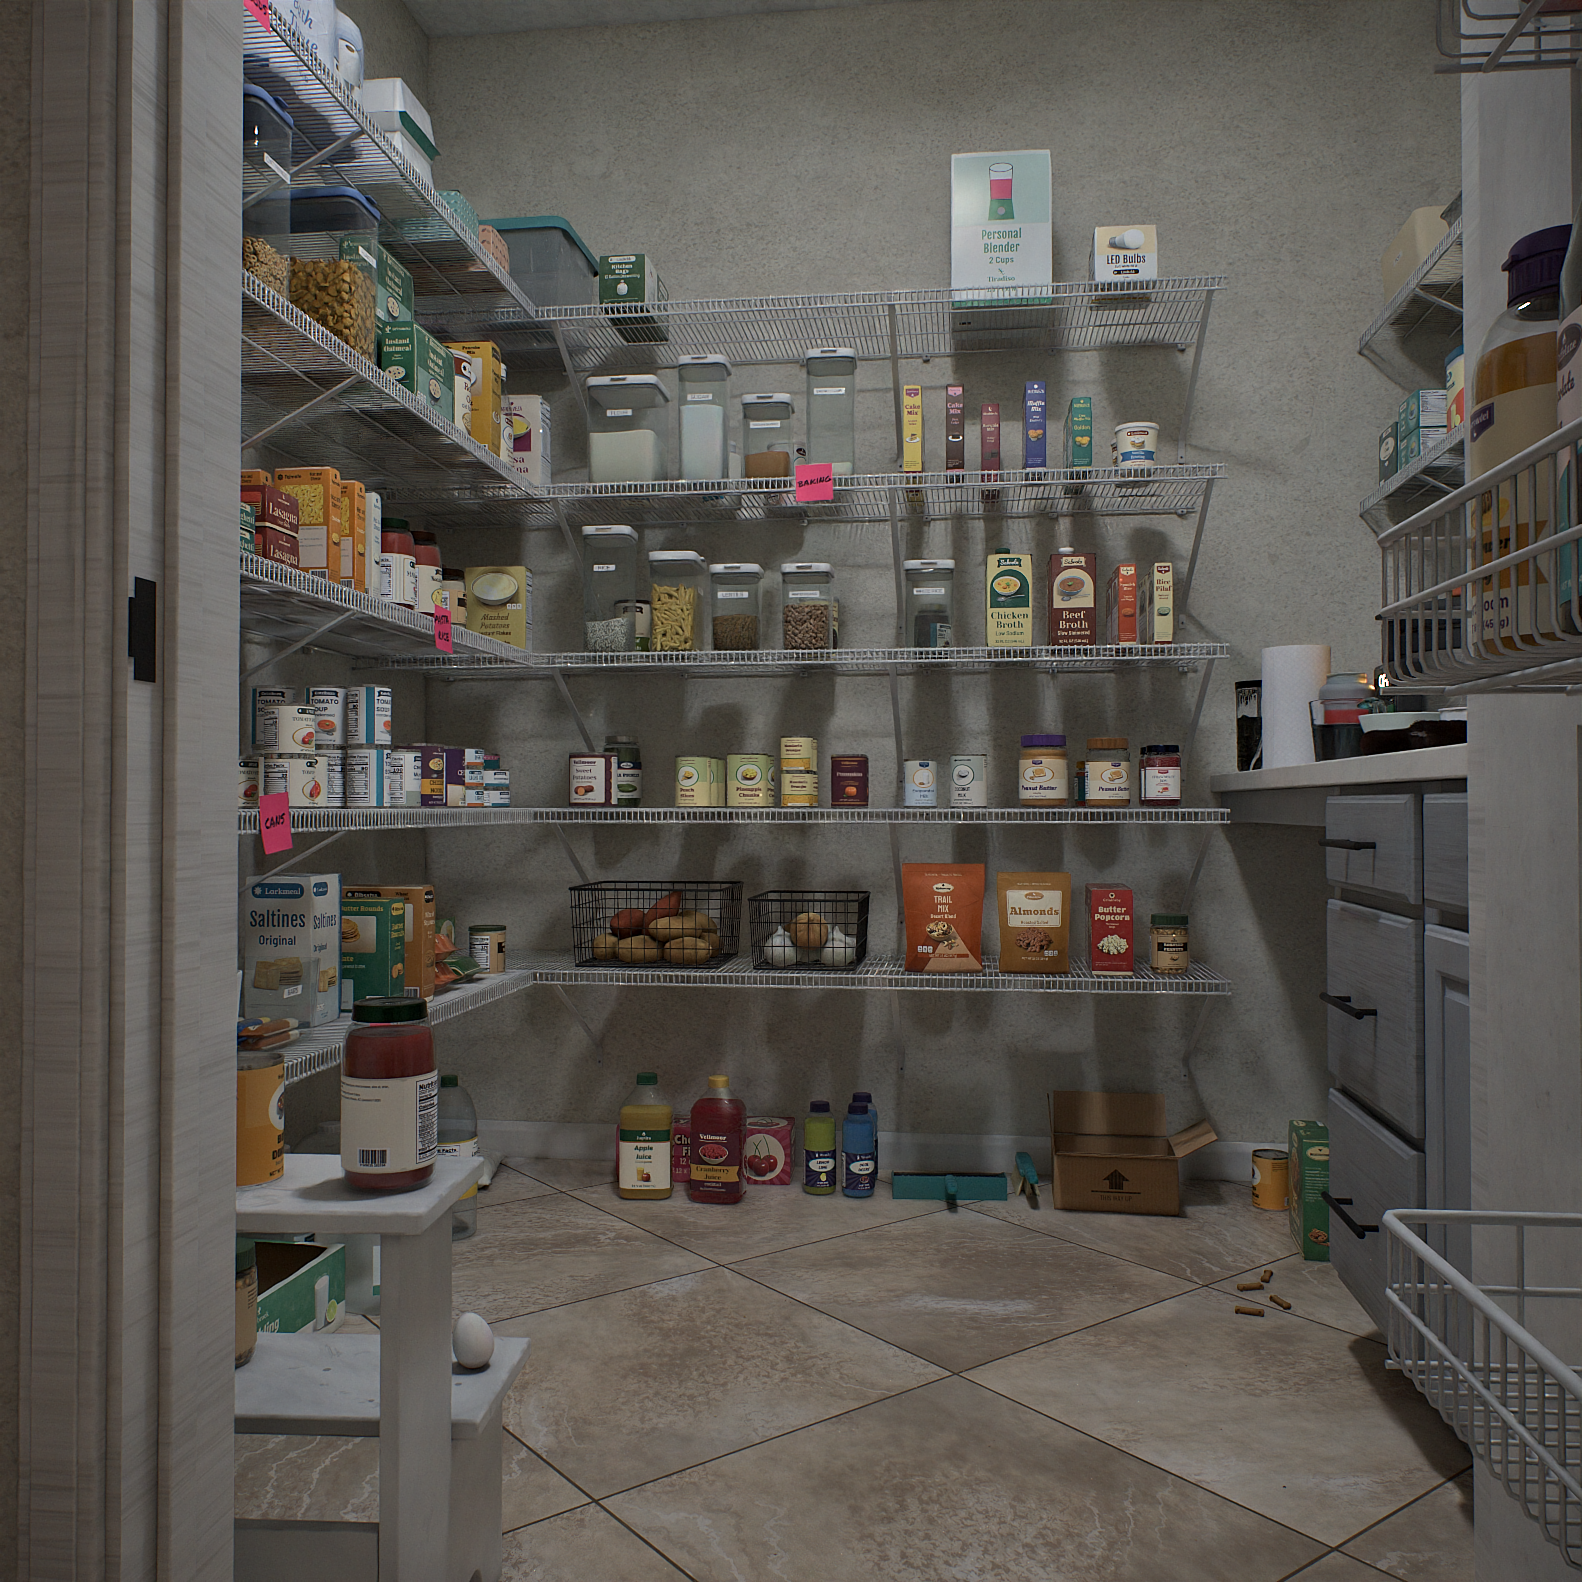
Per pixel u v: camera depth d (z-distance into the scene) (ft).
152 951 3.111
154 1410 3.114
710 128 10.837
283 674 8.755
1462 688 1.938
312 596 6.328
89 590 2.990
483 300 9.481
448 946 8.436
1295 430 10.238
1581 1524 1.407
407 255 8.718
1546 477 1.771
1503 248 2.540
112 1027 3.012
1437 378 10.117
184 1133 3.173
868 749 10.597
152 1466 3.106
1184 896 10.281
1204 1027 10.247
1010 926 9.240
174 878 3.141
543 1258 8.418
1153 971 9.202
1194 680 10.299
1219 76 10.351
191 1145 3.201
